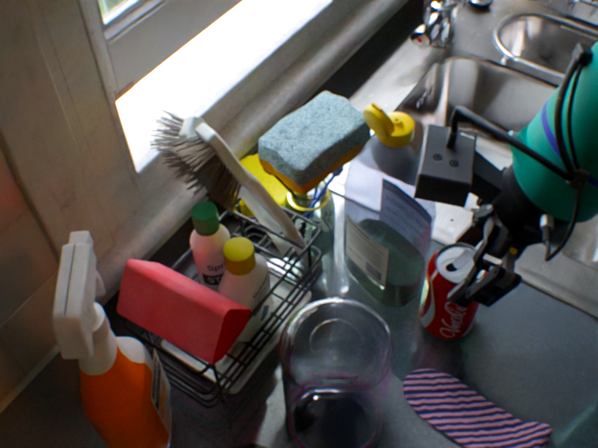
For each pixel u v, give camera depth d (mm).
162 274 646
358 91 1037
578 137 482
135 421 593
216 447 692
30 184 620
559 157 502
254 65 893
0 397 726
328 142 676
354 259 782
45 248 692
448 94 1142
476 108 1154
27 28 539
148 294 647
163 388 683
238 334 658
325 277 823
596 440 668
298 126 693
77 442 702
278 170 690
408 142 630
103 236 748
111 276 757
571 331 754
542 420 688
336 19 1028
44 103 592
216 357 631
